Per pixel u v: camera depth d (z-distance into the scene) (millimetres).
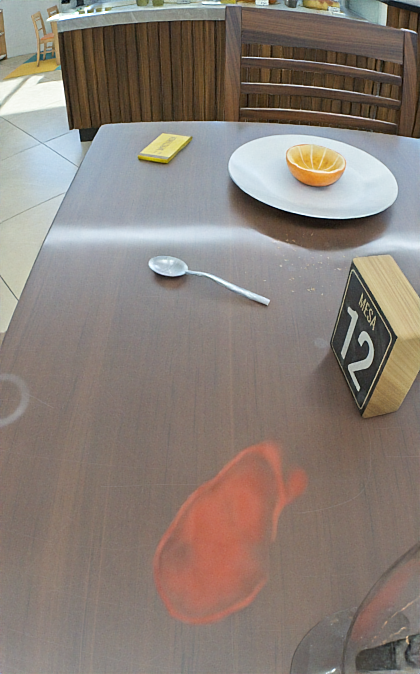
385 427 318
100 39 1818
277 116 939
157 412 330
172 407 333
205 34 1810
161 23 1767
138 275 428
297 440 314
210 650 218
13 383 346
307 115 934
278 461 303
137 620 231
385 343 274
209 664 211
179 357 364
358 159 558
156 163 573
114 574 251
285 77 1958
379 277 291
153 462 304
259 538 268
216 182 538
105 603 238
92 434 318
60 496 285
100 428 321
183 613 235
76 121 2149
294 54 1863
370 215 496
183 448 311
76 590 242
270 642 220
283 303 403
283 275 427
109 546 264
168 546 265
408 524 267
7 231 1758
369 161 551
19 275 1574
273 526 273
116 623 229
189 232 471
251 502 284
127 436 317
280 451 309
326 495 286
